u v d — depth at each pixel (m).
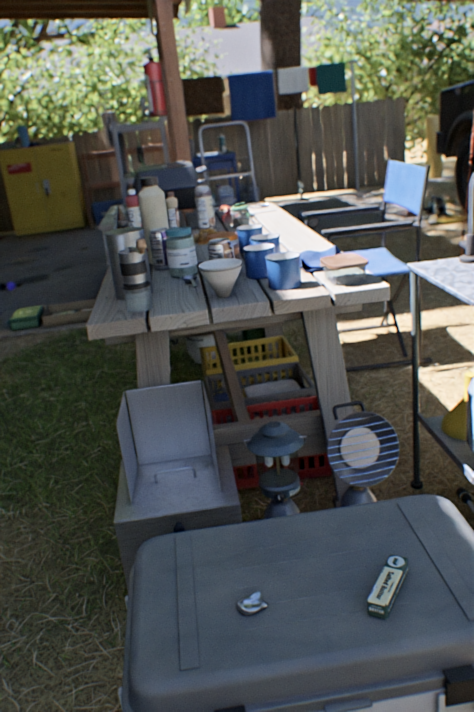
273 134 8.840
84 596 1.746
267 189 9.078
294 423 1.917
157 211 2.043
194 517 1.540
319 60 11.043
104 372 3.344
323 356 1.815
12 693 1.440
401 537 1.176
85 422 2.771
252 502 2.081
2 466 2.465
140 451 1.760
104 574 1.826
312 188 9.140
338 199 8.605
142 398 1.710
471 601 1.002
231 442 1.916
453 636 0.949
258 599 1.046
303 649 0.955
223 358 2.514
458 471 2.119
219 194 7.180
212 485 1.632
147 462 1.773
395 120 8.944
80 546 1.961
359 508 1.275
